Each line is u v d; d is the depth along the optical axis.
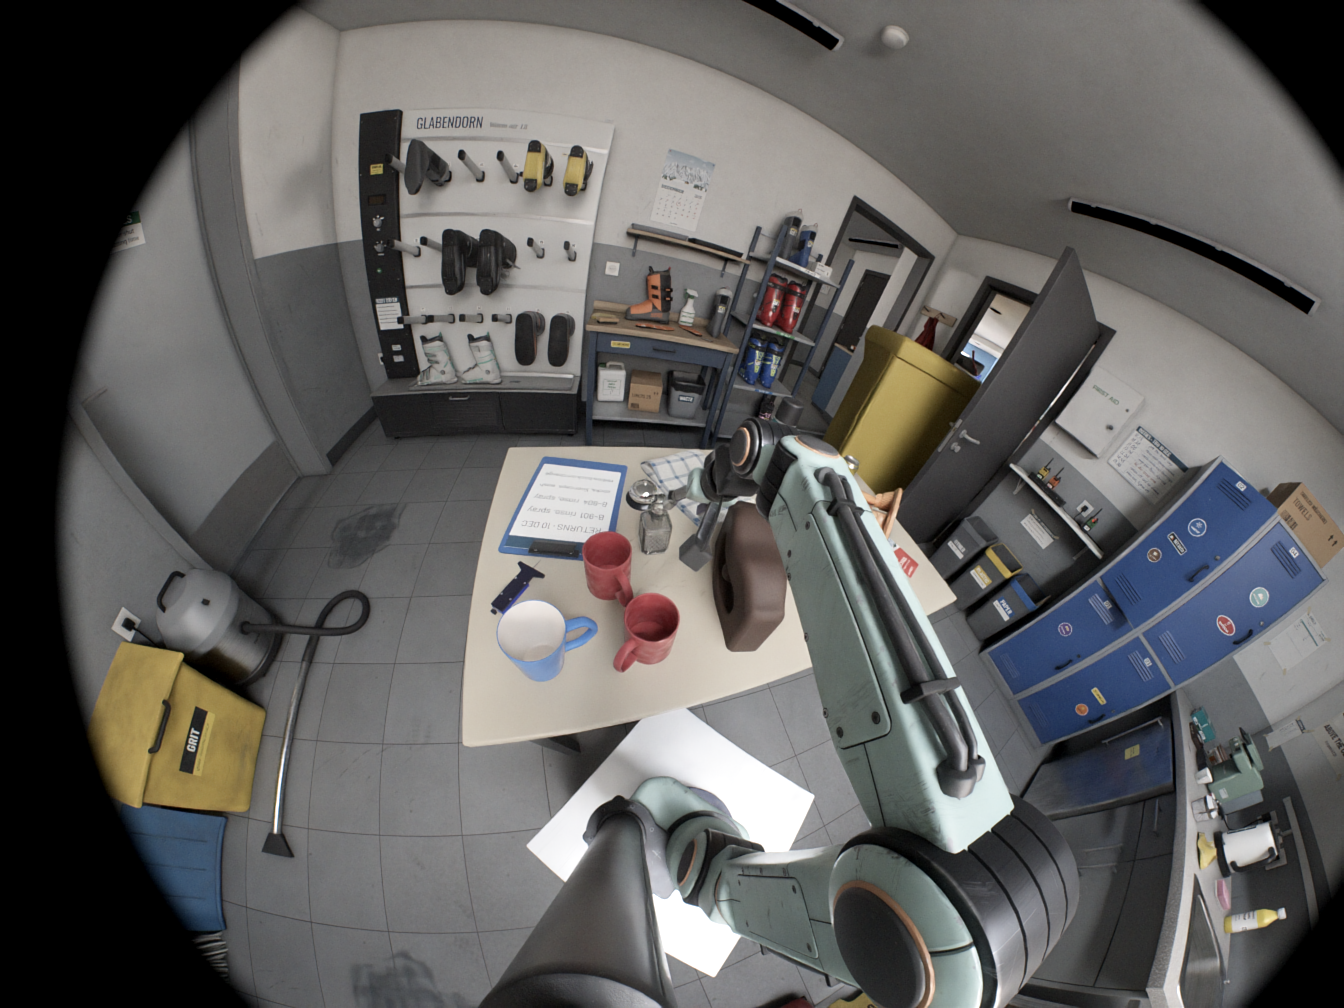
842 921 0.050
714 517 0.294
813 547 0.141
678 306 1.854
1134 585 0.886
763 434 0.213
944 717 0.071
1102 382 1.127
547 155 0.698
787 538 0.169
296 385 0.639
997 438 1.585
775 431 0.219
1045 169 0.603
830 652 0.116
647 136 0.971
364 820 0.343
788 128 1.085
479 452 1.539
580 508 0.616
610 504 0.653
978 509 2.119
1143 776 0.508
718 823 0.287
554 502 0.602
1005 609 1.646
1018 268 1.483
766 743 1.035
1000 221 1.254
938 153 0.935
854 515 0.139
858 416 1.973
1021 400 1.368
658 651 0.417
